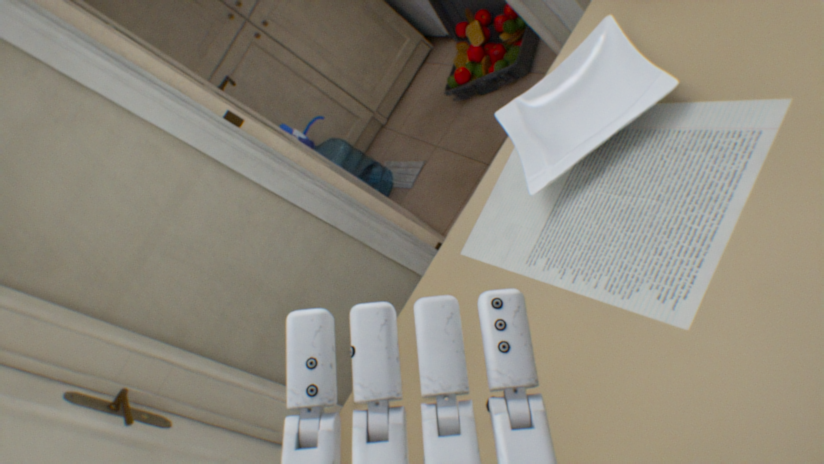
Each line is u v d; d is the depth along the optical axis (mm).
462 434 152
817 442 480
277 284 1501
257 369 1552
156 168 1282
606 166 803
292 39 2948
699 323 601
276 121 3042
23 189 1181
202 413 1396
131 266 1323
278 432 1519
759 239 595
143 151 1260
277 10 2878
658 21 861
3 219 1182
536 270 812
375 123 3352
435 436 152
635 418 606
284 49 2947
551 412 686
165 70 1370
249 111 2110
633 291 678
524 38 2455
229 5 2773
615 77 855
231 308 1464
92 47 1158
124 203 1275
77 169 1213
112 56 1245
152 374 1322
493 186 979
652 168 741
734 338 568
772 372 529
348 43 3085
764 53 695
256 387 1471
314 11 2955
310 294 1553
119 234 1290
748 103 679
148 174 1279
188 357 1395
